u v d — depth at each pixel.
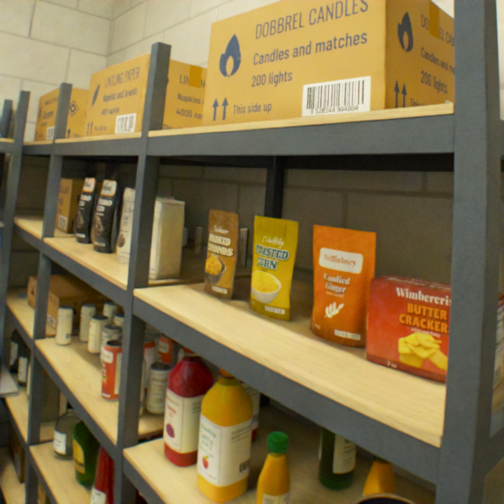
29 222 1.929
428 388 0.551
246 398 0.836
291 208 1.276
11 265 2.163
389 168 1.032
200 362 0.944
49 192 1.585
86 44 2.535
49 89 2.378
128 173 2.132
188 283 1.115
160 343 1.262
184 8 1.967
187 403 0.892
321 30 0.753
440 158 0.940
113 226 1.410
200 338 0.766
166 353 1.249
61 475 1.293
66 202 1.764
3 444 2.013
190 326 0.794
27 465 1.422
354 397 0.522
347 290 0.730
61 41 2.440
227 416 0.795
